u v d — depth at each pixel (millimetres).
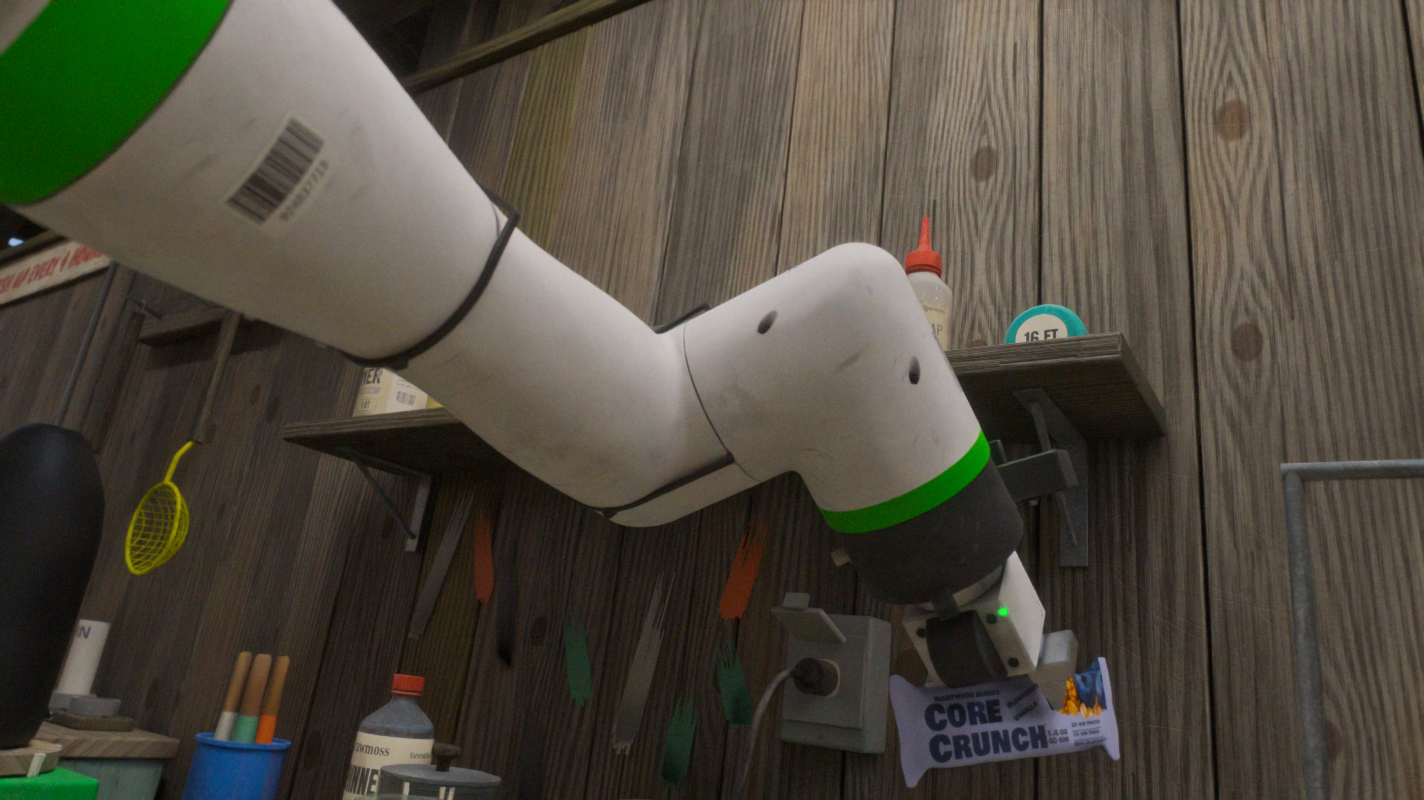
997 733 540
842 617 890
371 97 320
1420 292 752
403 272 347
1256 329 813
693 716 1004
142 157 269
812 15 1254
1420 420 724
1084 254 925
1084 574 827
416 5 2101
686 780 983
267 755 1080
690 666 1026
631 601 1102
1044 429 769
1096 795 766
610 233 1342
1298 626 555
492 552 1263
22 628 778
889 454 475
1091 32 1003
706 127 1300
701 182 1269
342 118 306
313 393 1655
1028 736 547
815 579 975
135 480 1936
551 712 1115
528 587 1204
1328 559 729
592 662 1105
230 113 276
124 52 252
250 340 1854
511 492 1281
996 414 817
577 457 462
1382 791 665
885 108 1130
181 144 272
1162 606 784
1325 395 766
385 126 325
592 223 1372
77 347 2364
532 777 1096
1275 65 879
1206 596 859
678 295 1224
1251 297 824
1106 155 947
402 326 366
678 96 1356
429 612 1291
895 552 496
